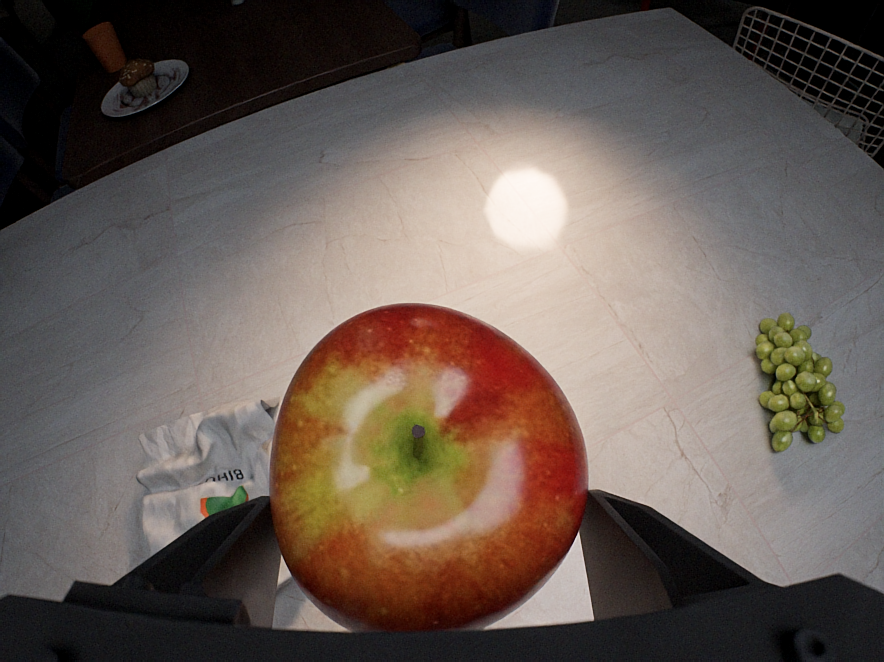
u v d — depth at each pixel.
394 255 0.614
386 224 0.642
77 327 0.581
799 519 0.424
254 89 0.826
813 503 0.431
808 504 0.431
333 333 0.106
